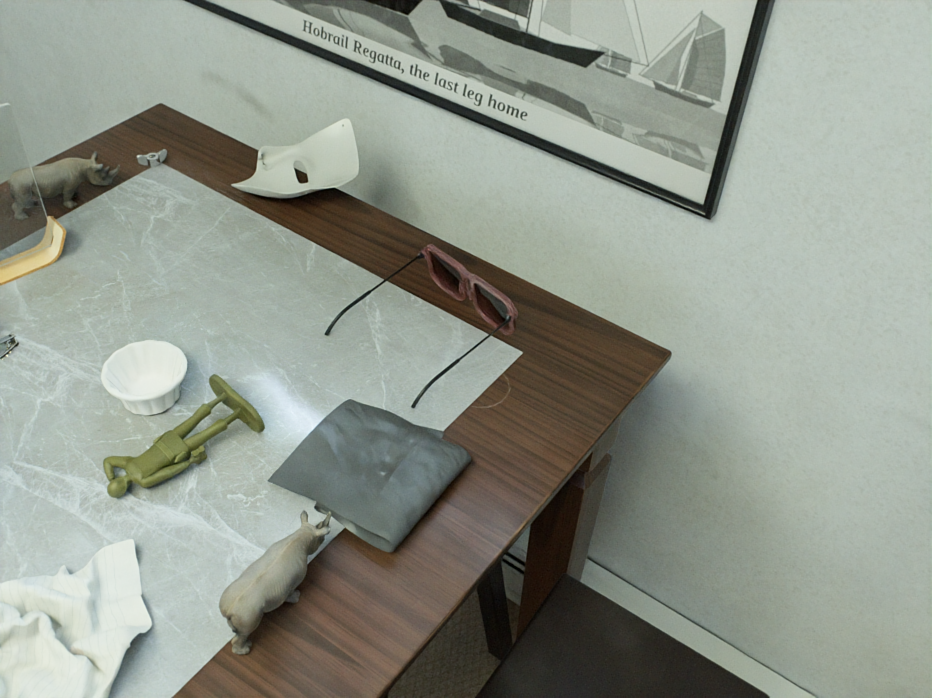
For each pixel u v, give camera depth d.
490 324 1.067
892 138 0.941
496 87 1.192
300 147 1.267
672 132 1.075
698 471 1.375
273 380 0.992
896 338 1.062
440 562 0.843
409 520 0.846
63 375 0.986
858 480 1.206
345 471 0.888
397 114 1.341
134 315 1.055
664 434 1.375
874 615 1.322
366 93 1.355
